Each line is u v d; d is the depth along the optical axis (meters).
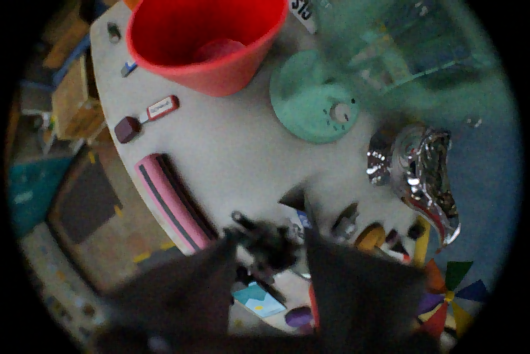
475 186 0.087
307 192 0.181
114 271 1.004
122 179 0.912
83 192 0.846
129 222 0.967
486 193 0.068
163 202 0.131
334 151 0.178
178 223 0.136
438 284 0.067
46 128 0.344
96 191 0.876
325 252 0.057
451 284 0.054
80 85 0.312
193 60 0.133
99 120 0.509
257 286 0.177
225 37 0.131
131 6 0.065
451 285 0.053
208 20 0.102
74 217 0.846
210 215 0.170
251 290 0.177
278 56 0.152
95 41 0.101
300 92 0.139
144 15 0.053
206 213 0.169
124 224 0.961
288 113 0.144
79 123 0.393
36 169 0.336
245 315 0.792
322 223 0.191
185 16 0.084
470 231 0.096
